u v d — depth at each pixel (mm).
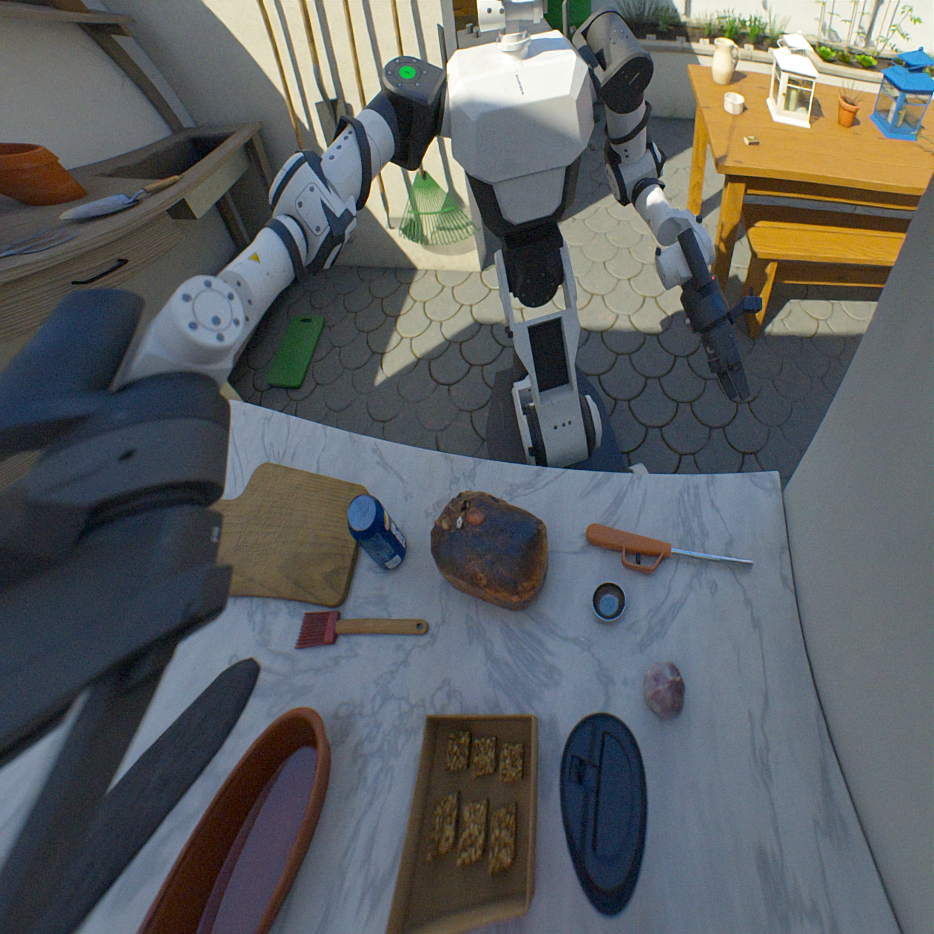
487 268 2371
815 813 414
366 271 2405
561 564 606
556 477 703
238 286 407
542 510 666
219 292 340
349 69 1776
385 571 591
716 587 561
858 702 400
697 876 392
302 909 406
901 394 357
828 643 447
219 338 322
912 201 1497
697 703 464
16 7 1474
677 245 888
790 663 482
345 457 722
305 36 1686
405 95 698
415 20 1644
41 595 244
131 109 1752
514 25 715
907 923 388
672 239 977
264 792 441
